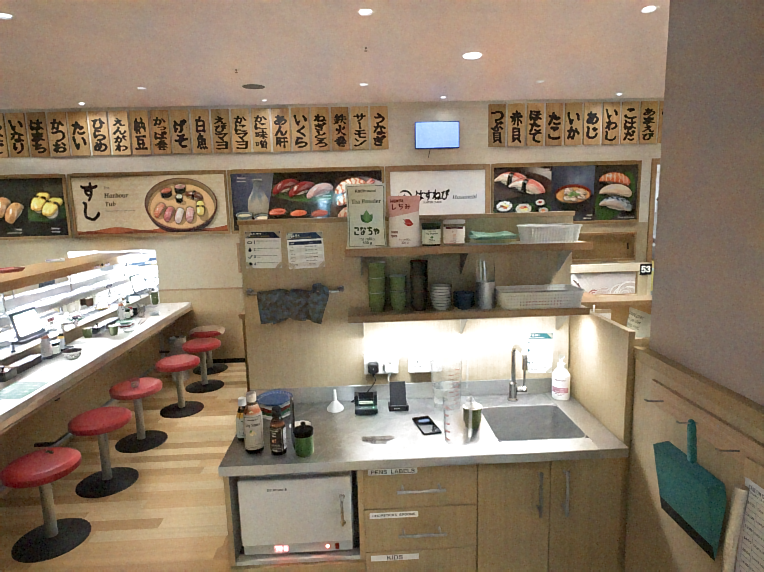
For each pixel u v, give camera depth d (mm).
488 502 1796
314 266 2137
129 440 3878
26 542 2719
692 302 1485
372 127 5447
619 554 1876
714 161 1374
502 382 2254
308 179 5508
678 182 1532
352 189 1990
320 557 1836
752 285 1255
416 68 4076
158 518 2924
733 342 1326
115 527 2851
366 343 2201
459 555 1824
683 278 1523
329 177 5515
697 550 1452
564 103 5518
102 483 3272
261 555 1854
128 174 5394
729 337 1339
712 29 1365
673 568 1571
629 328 1779
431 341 2213
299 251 2124
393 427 1963
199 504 3051
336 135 5443
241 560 1831
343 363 2211
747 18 1243
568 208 5688
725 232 1342
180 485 3265
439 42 3423
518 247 1970
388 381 2182
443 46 3514
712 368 1409
